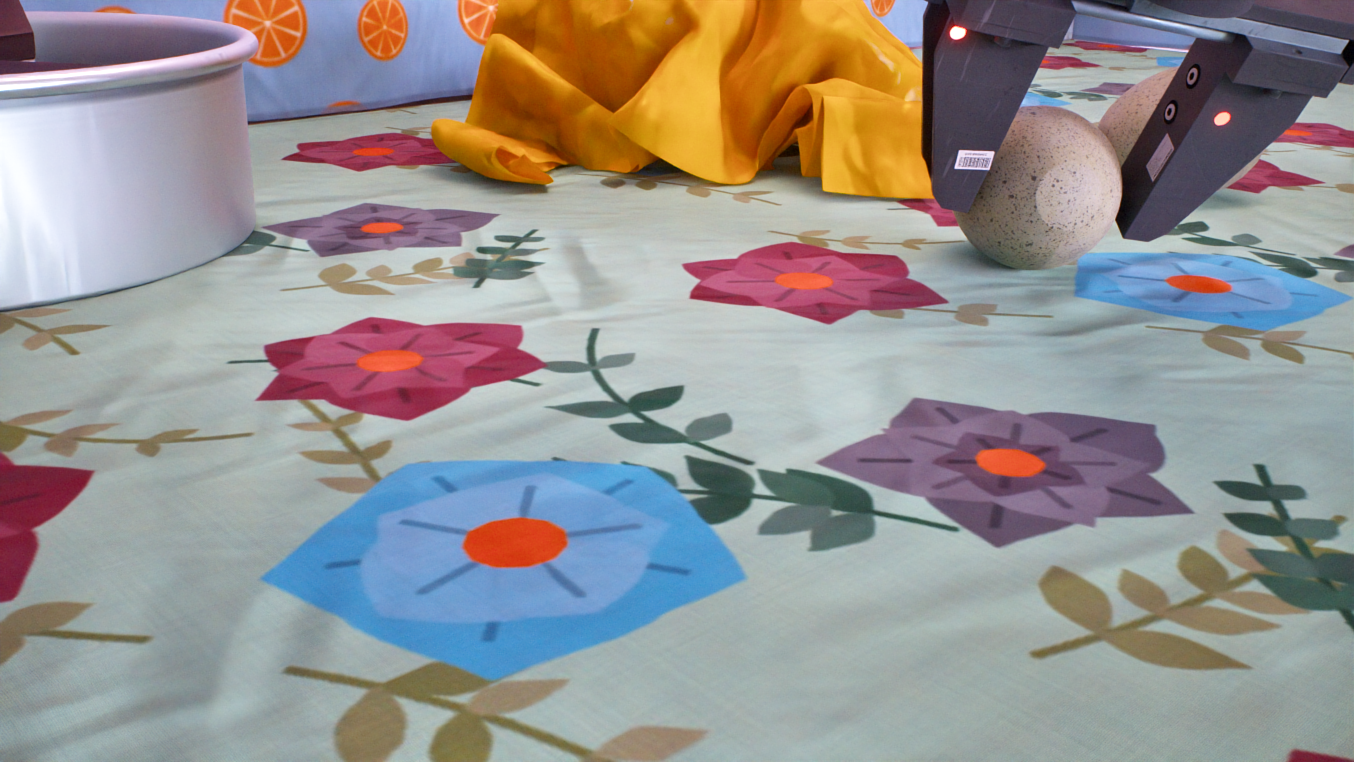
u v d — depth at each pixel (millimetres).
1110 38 1179
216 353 389
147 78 426
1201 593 266
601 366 384
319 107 773
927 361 392
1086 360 395
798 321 425
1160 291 463
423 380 371
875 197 593
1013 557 279
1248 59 410
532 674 235
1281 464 326
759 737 219
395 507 296
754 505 300
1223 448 334
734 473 316
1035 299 452
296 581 265
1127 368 389
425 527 288
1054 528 292
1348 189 624
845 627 252
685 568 272
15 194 412
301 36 754
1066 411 356
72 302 433
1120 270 487
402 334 408
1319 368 391
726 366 385
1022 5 393
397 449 326
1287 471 322
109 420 341
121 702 226
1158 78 580
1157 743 219
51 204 419
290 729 219
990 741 219
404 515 293
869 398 363
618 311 432
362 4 773
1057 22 397
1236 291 464
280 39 746
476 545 280
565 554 277
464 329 413
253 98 747
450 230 527
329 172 626
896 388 371
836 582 268
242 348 394
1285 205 591
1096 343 409
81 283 433
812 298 449
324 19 760
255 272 468
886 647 245
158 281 456
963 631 251
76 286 432
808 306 440
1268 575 273
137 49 570
